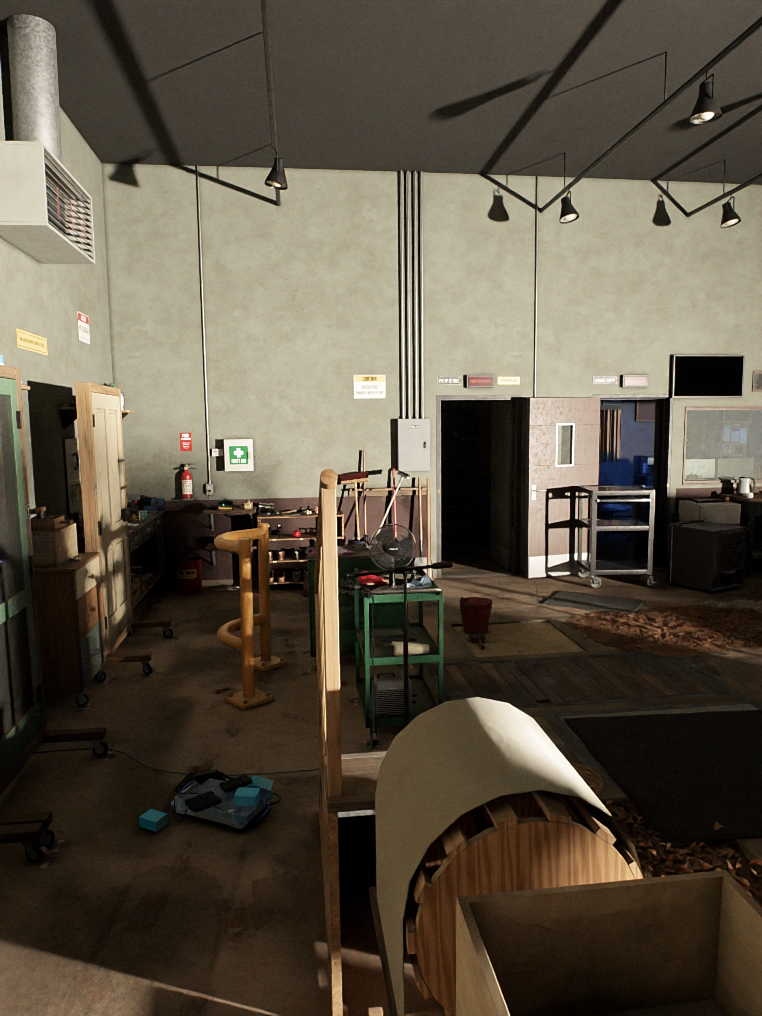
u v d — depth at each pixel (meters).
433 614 6.696
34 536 4.426
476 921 1.066
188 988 2.263
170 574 7.866
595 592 7.472
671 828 3.136
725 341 8.347
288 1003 2.200
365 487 7.932
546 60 5.313
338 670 2.007
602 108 6.145
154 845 3.048
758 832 3.070
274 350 7.723
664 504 8.548
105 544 5.191
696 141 6.889
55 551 4.452
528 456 7.968
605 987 1.108
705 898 1.111
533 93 5.853
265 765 3.762
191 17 4.687
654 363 8.271
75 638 4.472
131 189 7.352
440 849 1.951
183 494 7.680
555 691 4.746
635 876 1.432
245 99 5.901
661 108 5.267
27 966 2.358
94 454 4.960
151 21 4.724
